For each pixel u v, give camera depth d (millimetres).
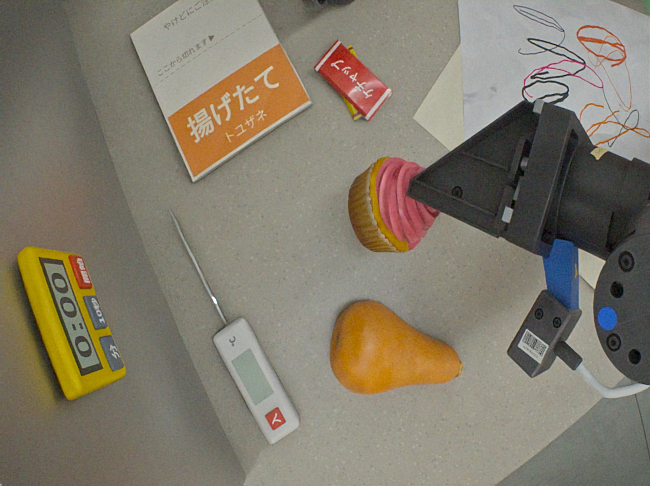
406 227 343
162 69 437
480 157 295
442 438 425
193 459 327
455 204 309
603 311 184
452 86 450
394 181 344
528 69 452
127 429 256
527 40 454
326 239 440
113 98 451
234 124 432
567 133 235
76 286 243
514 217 252
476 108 448
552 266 270
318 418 427
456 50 453
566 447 1177
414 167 348
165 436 302
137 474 242
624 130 447
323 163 445
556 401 427
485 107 448
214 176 444
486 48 453
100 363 233
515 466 423
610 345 184
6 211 219
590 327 433
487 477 422
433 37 455
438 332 433
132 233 420
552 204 259
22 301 205
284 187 443
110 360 243
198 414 382
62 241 276
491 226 290
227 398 429
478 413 427
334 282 437
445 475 423
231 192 443
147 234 440
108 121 449
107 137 448
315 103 449
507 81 450
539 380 429
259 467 424
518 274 437
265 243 439
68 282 234
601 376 429
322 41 454
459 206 307
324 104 449
